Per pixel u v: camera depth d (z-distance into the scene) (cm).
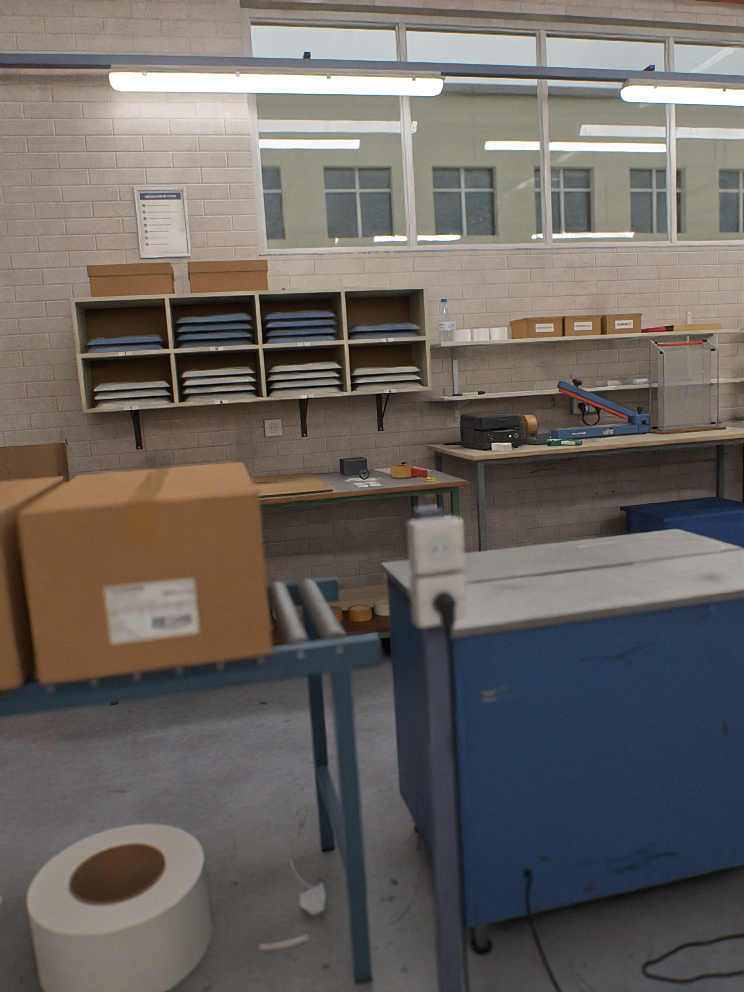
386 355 379.9
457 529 124.8
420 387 357.7
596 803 154.1
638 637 150.8
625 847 157.2
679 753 156.9
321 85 340.4
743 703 158.8
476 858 149.6
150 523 125.0
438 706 133.3
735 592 153.3
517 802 149.9
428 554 124.2
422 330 359.5
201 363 360.8
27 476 320.2
